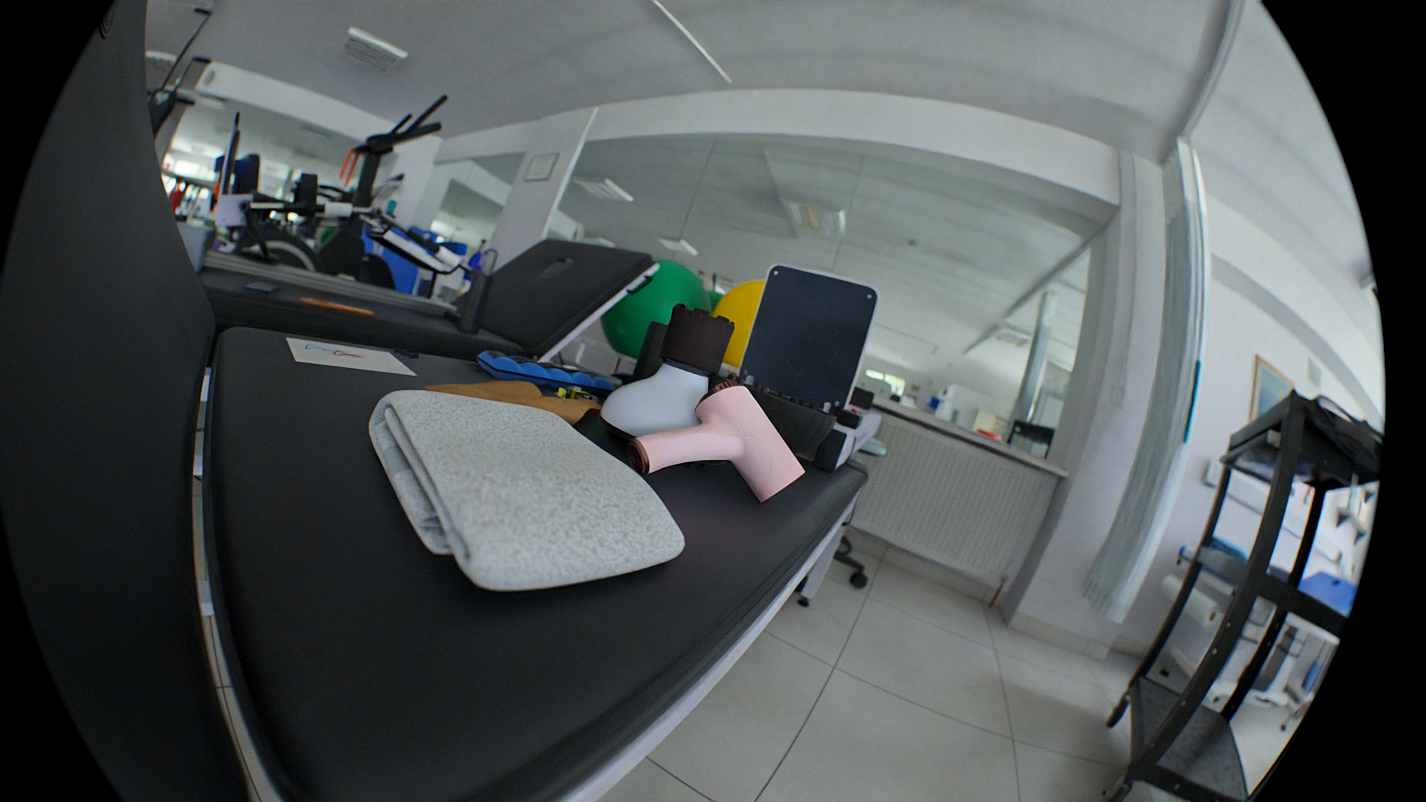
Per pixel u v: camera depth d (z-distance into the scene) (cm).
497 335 140.3
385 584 15.2
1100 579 107.8
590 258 168.6
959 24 113.3
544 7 182.4
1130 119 94.1
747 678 85.7
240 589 9.7
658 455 44.0
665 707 19.6
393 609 14.0
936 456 177.9
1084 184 132.1
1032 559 148.7
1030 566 147.3
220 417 19.0
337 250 152.9
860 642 112.3
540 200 331.5
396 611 14.0
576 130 320.3
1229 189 66.4
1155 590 111.6
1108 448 125.4
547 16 192.1
